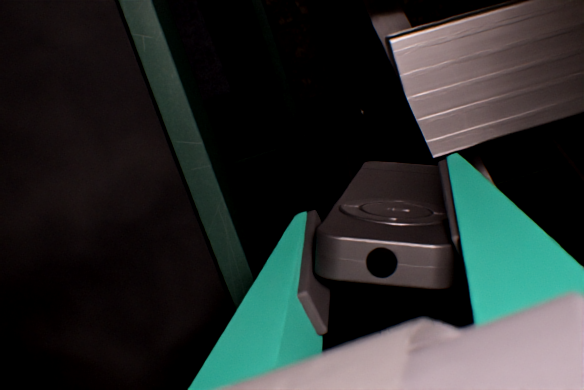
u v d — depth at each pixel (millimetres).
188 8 875
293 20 1138
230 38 940
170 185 376
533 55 501
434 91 507
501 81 507
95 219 381
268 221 883
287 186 832
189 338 407
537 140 862
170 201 379
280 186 837
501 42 499
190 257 390
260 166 1019
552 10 491
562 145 835
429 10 1137
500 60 502
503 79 506
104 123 364
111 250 388
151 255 389
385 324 665
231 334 146
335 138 1026
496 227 139
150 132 366
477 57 501
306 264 162
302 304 154
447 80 506
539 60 501
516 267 125
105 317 401
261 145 991
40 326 403
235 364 136
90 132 366
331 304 710
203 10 885
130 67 355
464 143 519
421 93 509
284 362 135
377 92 474
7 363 411
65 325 403
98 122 364
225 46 943
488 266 129
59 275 392
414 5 1134
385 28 677
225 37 939
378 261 159
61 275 392
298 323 149
